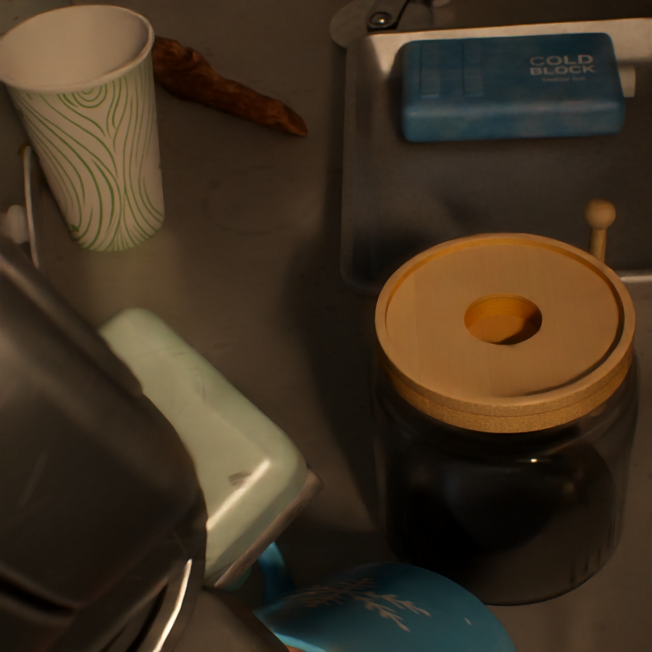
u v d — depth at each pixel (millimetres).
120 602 190
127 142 617
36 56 639
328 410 564
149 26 613
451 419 420
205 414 239
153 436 125
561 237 636
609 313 440
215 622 238
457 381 422
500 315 460
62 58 648
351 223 620
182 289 635
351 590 365
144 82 608
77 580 127
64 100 587
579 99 678
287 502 254
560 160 684
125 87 596
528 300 450
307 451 547
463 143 704
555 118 681
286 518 272
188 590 206
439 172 686
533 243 469
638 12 795
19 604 123
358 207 640
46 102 589
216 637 238
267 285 632
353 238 613
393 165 695
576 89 684
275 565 404
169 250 660
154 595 197
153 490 126
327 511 522
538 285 454
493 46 725
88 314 628
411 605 366
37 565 120
